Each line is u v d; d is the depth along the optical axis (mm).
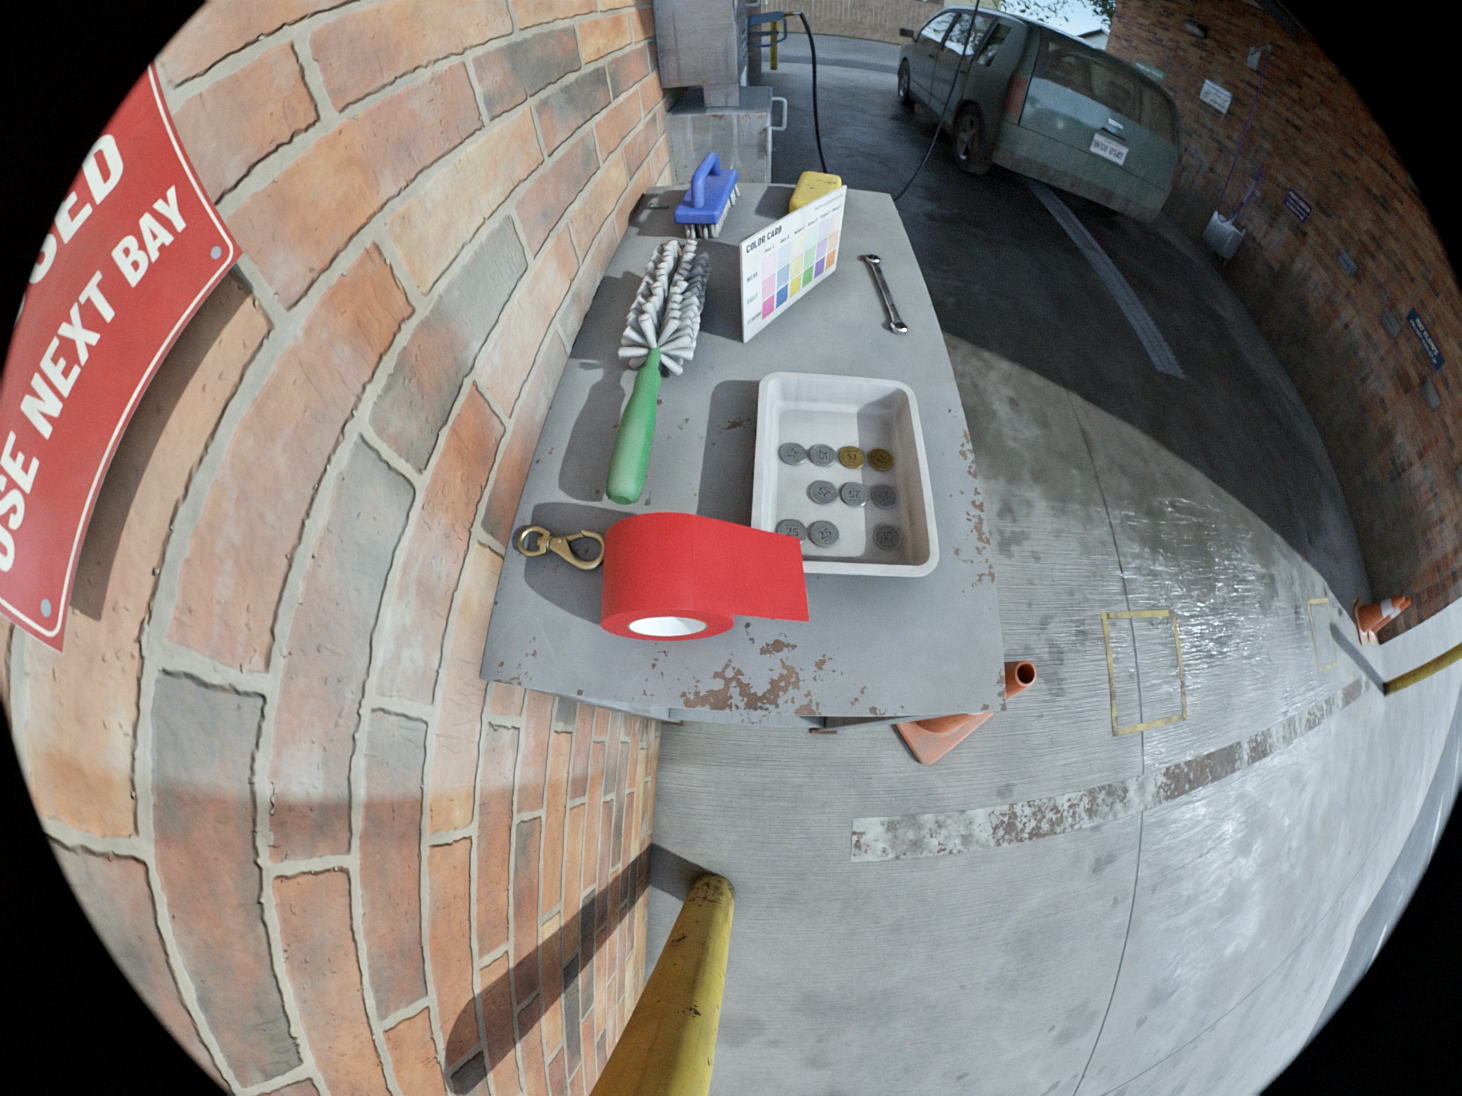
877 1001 776
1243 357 1867
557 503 414
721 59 573
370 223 170
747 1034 744
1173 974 589
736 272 554
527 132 295
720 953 562
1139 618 1187
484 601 360
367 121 129
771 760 1085
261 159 76
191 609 95
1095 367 1662
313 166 110
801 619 326
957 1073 606
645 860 919
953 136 2581
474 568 344
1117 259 2175
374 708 218
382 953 155
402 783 232
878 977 812
